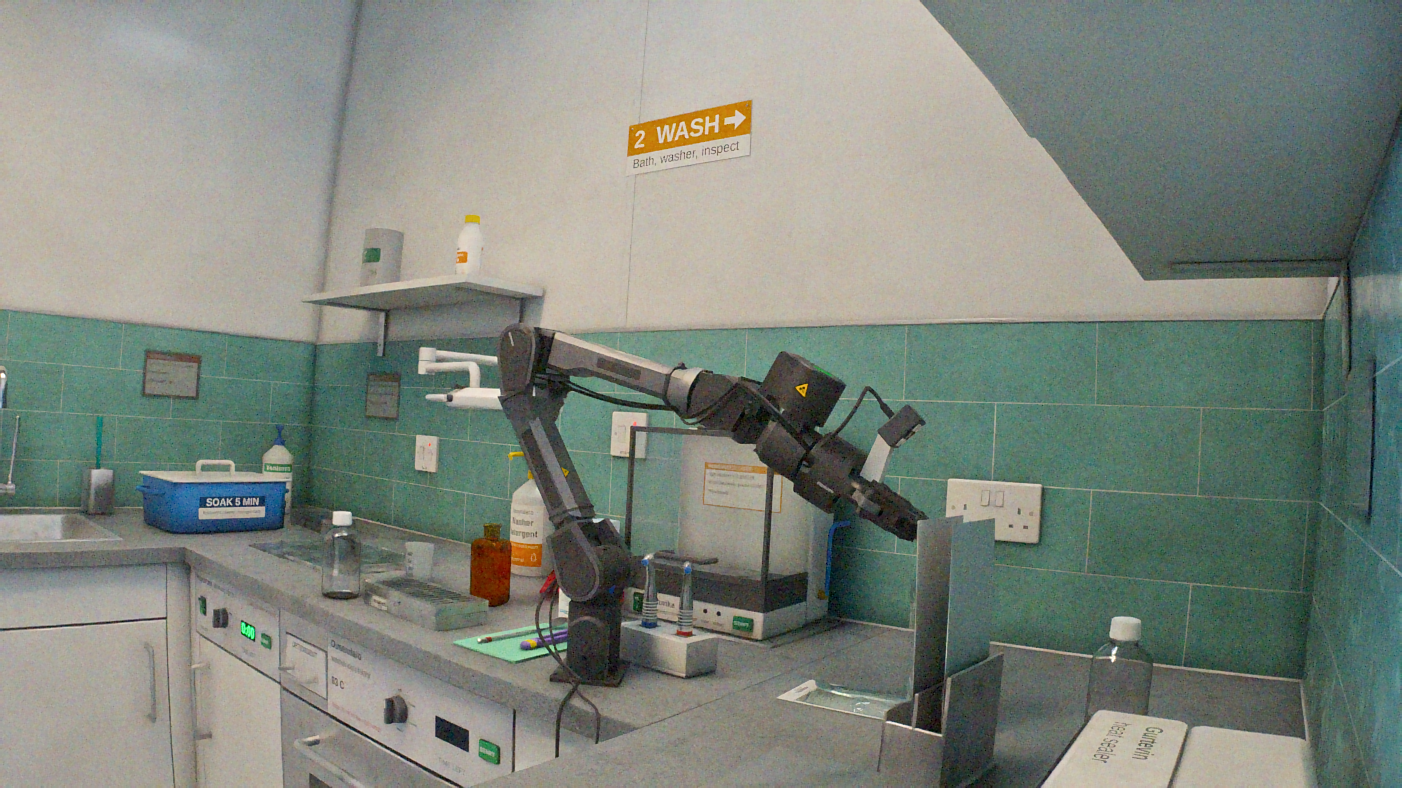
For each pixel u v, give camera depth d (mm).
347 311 2326
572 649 954
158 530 1687
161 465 2032
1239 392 1027
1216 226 614
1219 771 394
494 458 1887
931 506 1285
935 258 1314
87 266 1863
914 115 1347
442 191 2090
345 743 1179
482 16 2061
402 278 2167
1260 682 956
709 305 1570
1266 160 455
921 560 702
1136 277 1126
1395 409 417
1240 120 403
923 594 704
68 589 1360
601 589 977
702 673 1019
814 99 1462
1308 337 974
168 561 1511
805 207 1461
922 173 1334
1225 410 1037
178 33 2008
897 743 681
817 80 1461
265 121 2247
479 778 990
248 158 2213
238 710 1411
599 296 1736
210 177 2124
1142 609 1083
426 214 2124
